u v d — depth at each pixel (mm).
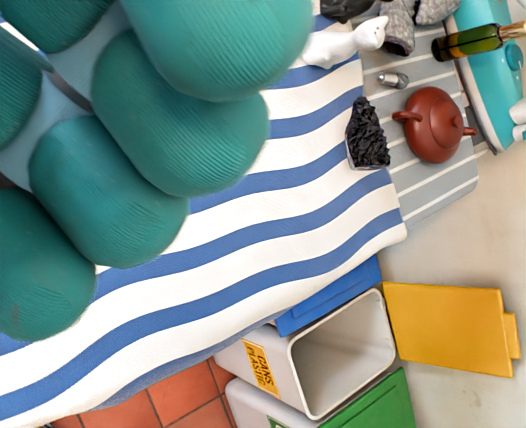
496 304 1090
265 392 1465
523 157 974
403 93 734
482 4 753
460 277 1202
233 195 580
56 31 58
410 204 742
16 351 453
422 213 757
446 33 802
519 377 1153
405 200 736
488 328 1126
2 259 67
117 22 60
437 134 705
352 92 677
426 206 762
